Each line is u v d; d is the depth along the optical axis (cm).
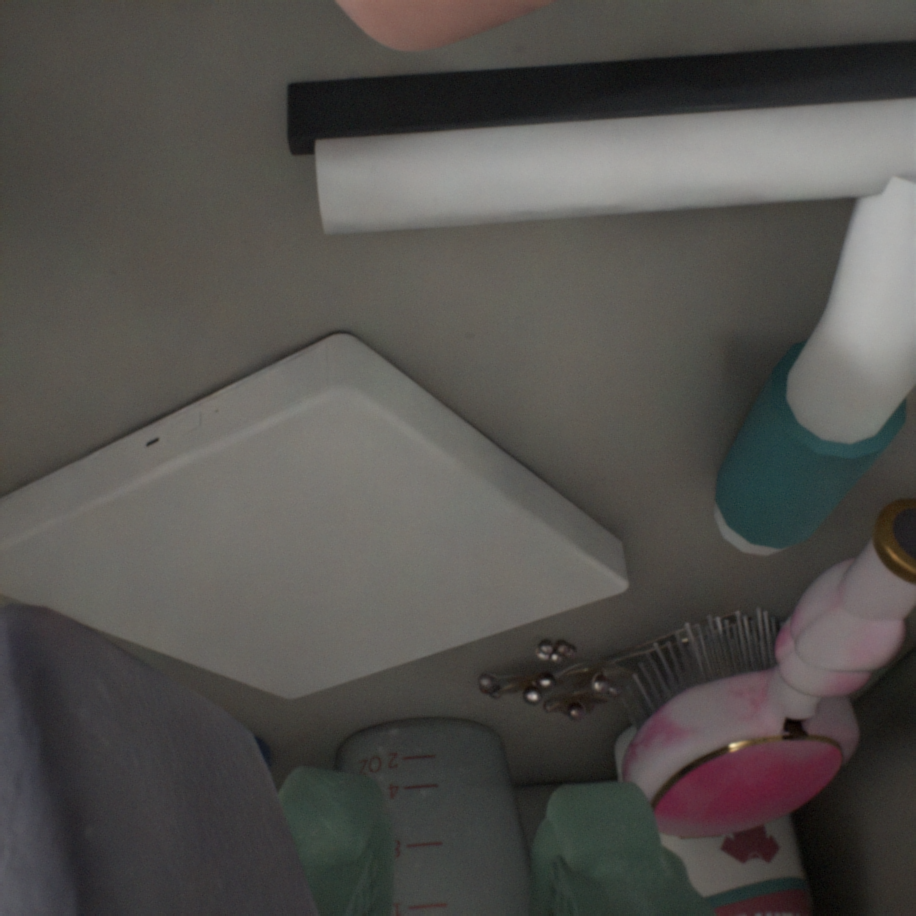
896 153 20.0
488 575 34.6
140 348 26.8
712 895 47.7
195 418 28.3
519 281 25.8
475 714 50.8
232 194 22.8
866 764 53.1
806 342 26.9
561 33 20.2
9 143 21.3
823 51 20.7
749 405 31.0
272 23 19.5
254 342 26.9
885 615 33.1
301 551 32.3
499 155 19.7
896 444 33.4
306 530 31.2
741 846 48.6
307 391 26.4
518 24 19.9
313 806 16.8
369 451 28.1
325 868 16.4
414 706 49.2
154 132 21.3
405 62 20.4
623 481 34.0
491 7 16.6
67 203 22.7
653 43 20.5
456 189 19.8
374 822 17.2
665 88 20.3
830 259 26.0
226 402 27.9
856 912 54.4
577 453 32.4
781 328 28.1
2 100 20.4
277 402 26.8
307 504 30.0
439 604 36.1
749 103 20.1
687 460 33.2
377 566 33.5
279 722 49.6
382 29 16.9
